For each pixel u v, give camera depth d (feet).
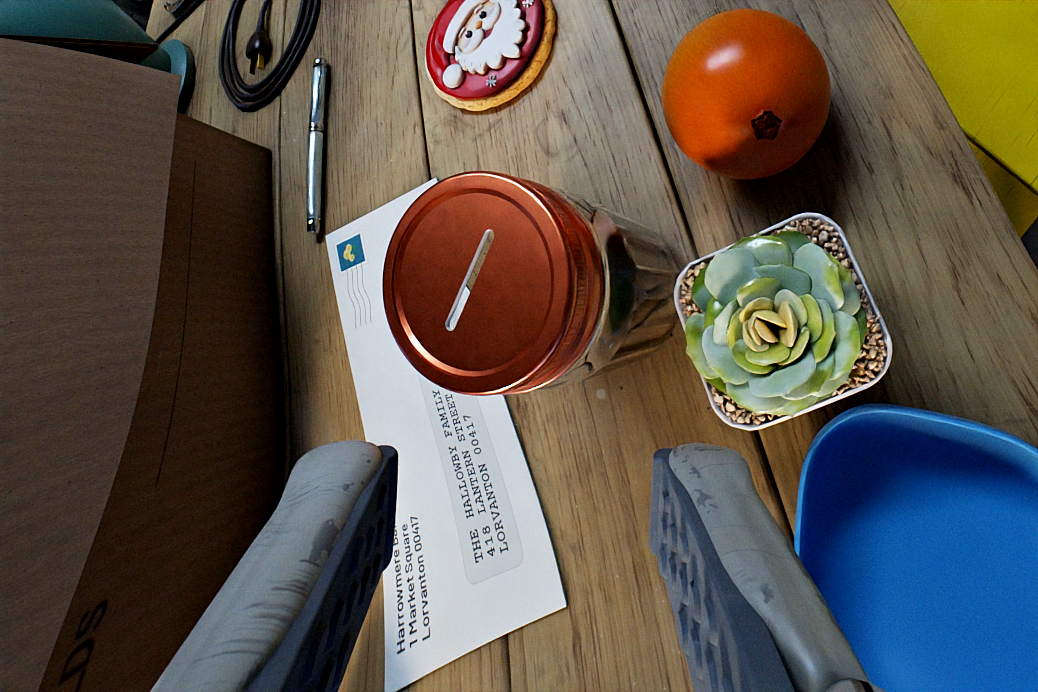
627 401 0.800
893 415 0.623
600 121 1.066
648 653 0.625
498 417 0.846
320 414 0.961
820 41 0.977
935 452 0.601
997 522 0.556
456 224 0.573
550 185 1.041
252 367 0.981
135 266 0.767
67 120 0.806
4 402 0.610
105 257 0.744
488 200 0.574
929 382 0.657
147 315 0.742
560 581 0.689
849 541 0.591
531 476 0.779
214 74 1.638
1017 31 1.357
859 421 0.640
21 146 0.744
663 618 0.635
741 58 0.755
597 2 1.197
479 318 0.513
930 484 0.590
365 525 0.171
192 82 1.665
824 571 0.577
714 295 0.581
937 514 0.576
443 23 1.266
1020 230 2.663
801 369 0.485
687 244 0.899
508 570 0.717
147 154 0.882
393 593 0.757
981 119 1.300
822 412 0.691
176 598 0.737
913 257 0.750
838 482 0.620
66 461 0.616
